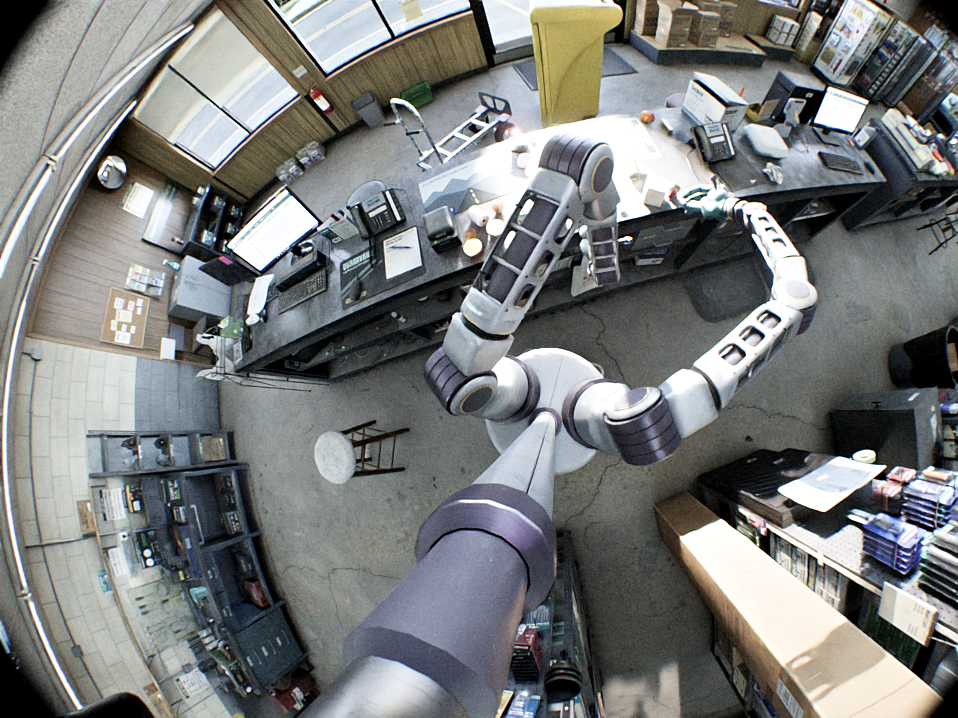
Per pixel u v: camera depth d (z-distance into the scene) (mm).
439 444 2111
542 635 818
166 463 1823
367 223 1284
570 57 1494
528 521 89
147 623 874
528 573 83
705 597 859
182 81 1290
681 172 1015
